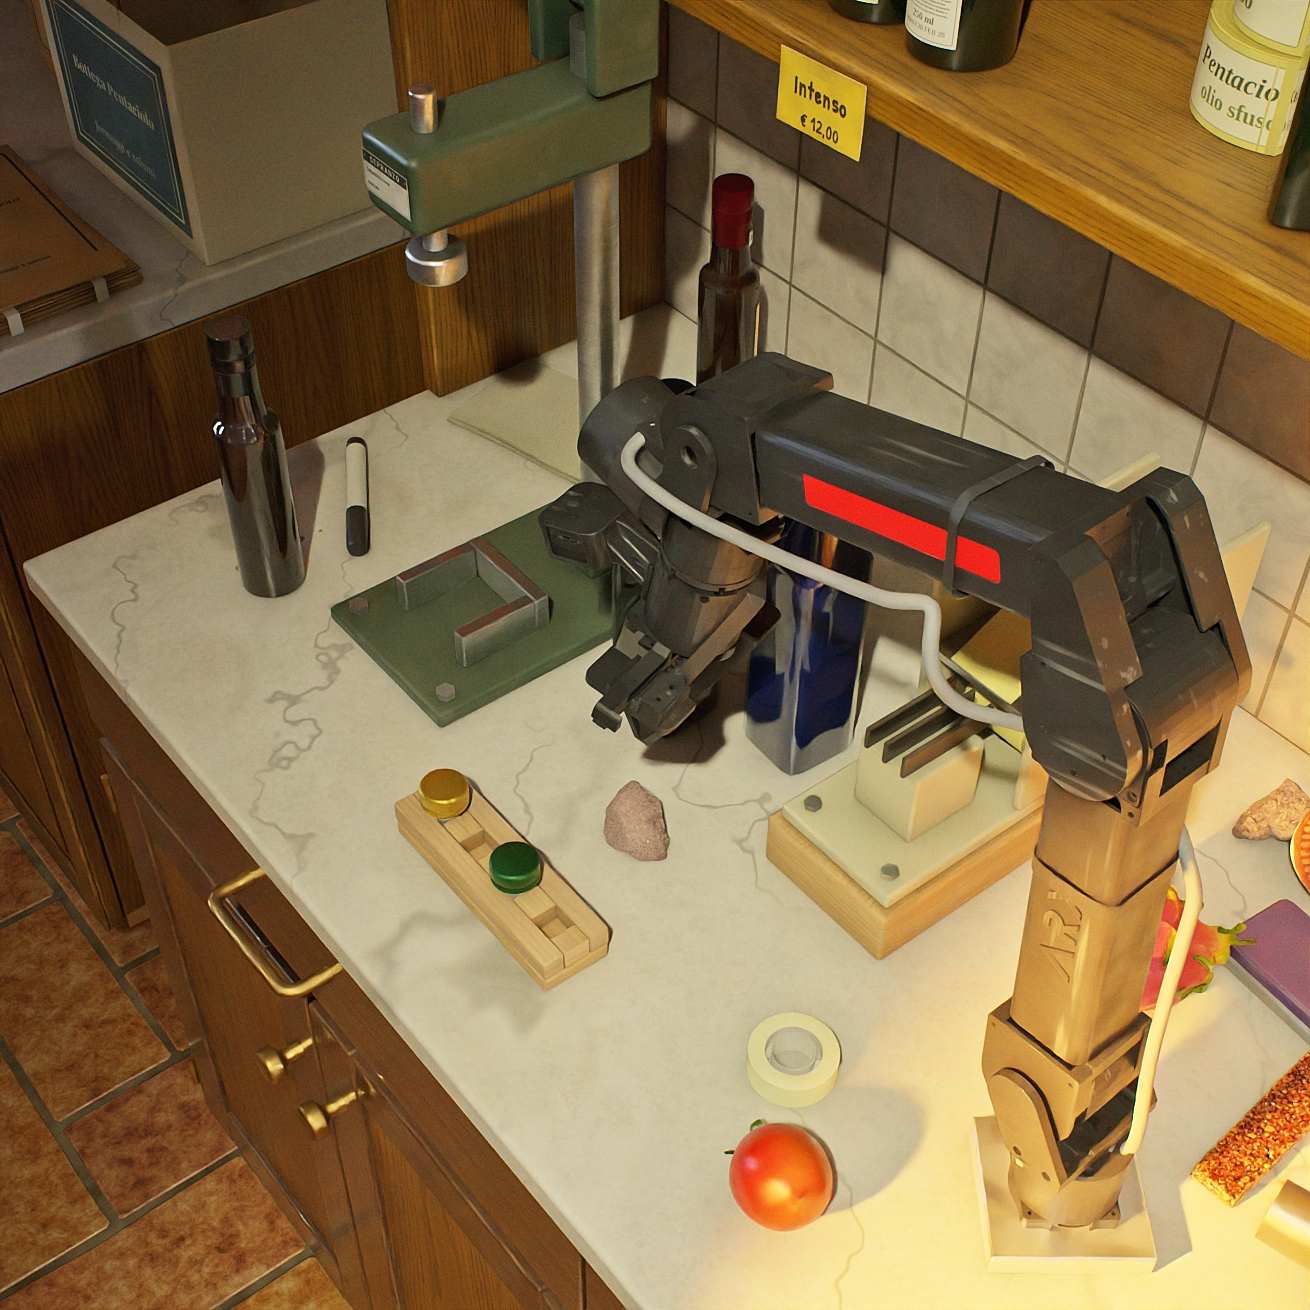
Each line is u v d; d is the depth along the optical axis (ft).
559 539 3.457
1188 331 3.989
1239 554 3.843
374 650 4.424
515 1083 3.617
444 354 5.129
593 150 3.758
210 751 4.241
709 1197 3.446
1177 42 3.395
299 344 6.023
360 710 4.340
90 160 6.110
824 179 4.732
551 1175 3.475
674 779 4.195
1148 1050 3.089
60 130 6.291
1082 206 3.032
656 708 3.370
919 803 3.741
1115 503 2.502
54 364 5.482
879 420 2.838
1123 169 3.062
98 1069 7.067
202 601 4.604
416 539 4.783
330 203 5.840
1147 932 2.907
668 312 5.545
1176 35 3.416
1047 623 2.478
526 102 3.656
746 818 4.114
